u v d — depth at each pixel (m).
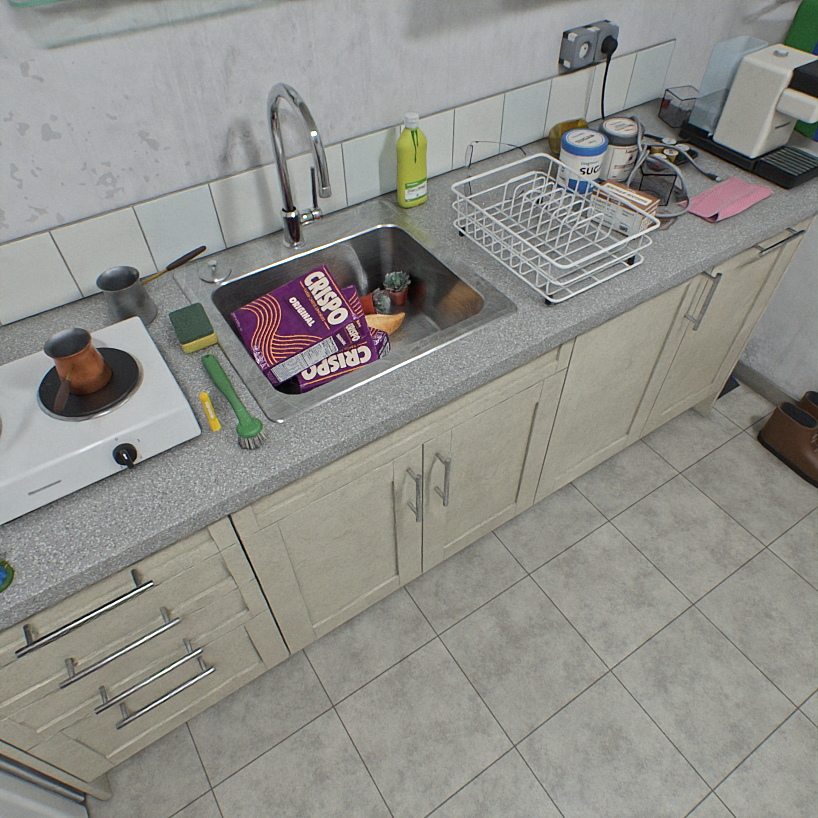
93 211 1.163
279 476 0.972
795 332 2.076
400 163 1.386
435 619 1.740
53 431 0.926
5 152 1.028
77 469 0.915
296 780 1.485
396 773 1.492
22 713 1.059
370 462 1.169
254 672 1.471
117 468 0.950
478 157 1.597
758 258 1.600
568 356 1.343
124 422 0.936
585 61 1.539
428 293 1.421
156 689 1.262
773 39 1.758
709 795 1.459
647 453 2.117
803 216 1.469
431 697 1.605
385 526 1.388
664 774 1.487
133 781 1.488
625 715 1.573
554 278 1.282
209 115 1.170
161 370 1.009
